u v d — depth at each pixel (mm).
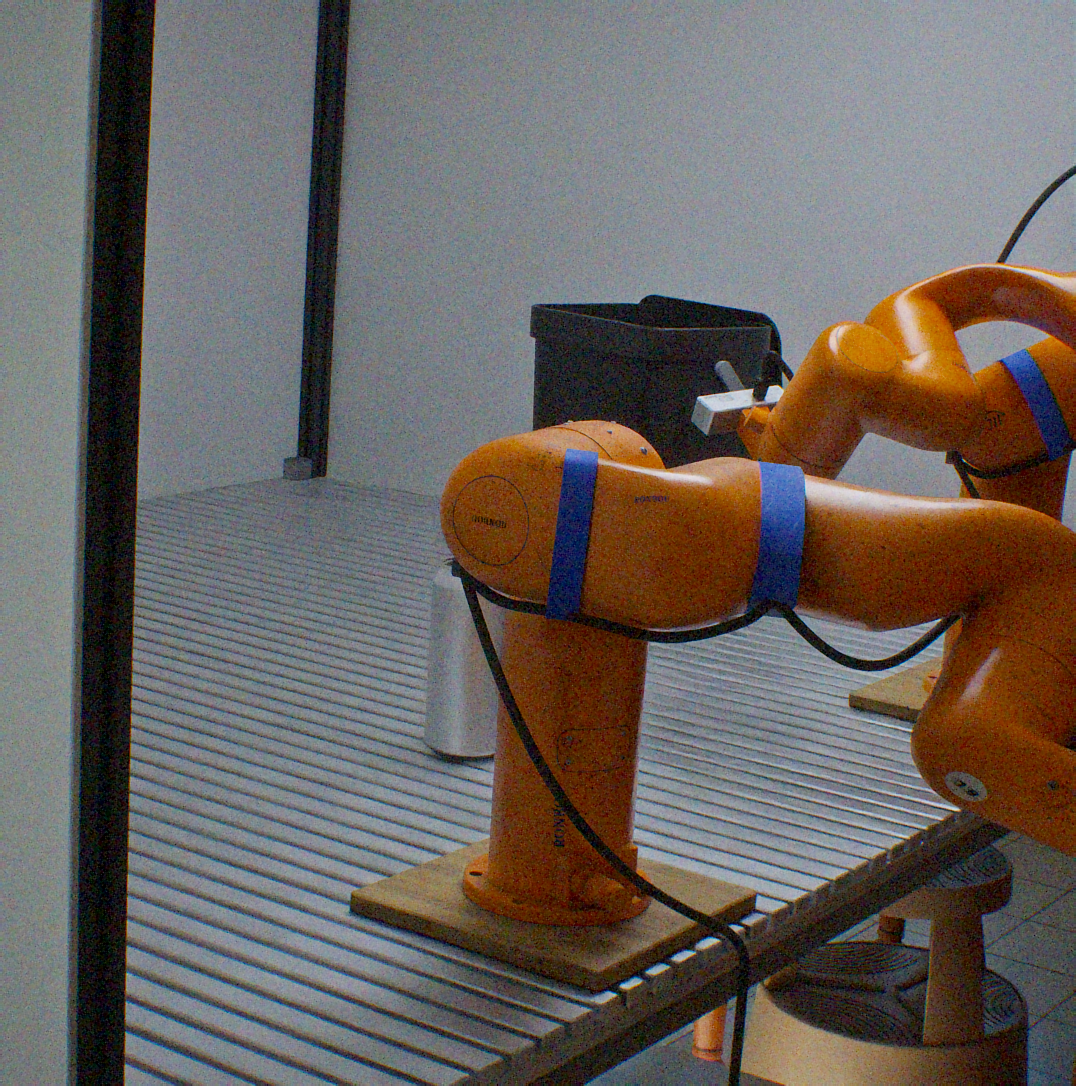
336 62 2908
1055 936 3902
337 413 3009
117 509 921
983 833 1819
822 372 1744
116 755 942
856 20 2498
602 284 2739
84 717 922
